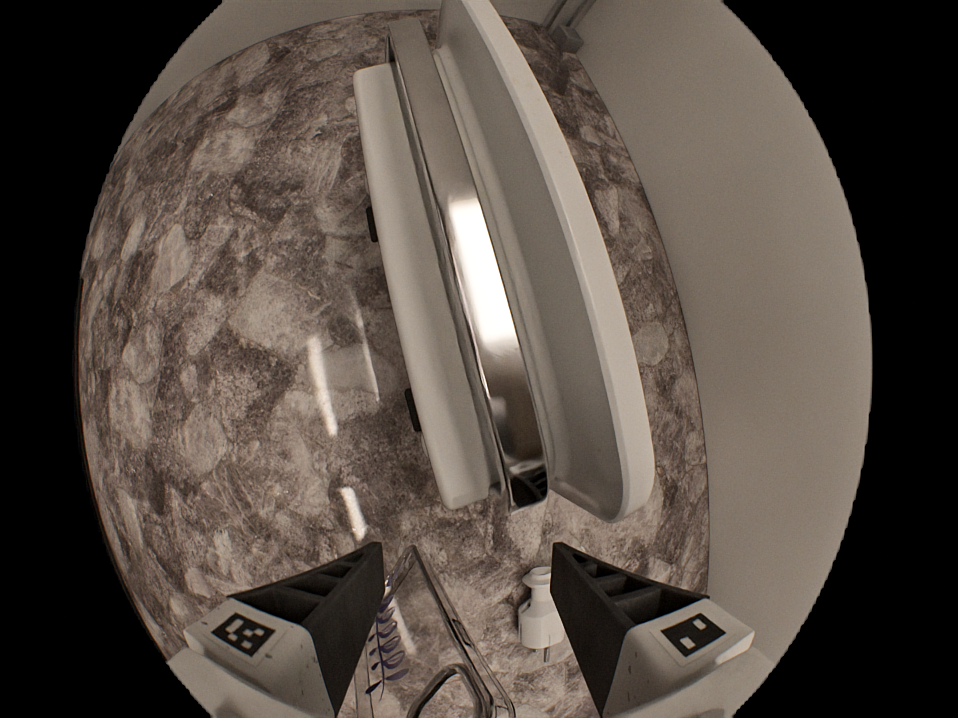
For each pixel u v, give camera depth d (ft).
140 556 0.430
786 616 0.488
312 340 0.692
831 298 0.430
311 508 0.651
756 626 0.664
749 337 0.787
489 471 0.382
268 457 0.634
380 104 0.389
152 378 0.538
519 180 0.336
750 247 0.709
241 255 0.651
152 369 0.540
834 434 0.446
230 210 0.645
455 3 0.314
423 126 0.302
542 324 0.382
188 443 0.565
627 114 0.996
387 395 0.731
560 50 1.060
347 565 0.308
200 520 0.550
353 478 0.689
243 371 0.634
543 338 0.385
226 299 0.632
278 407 0.654
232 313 0.635
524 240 0.369
